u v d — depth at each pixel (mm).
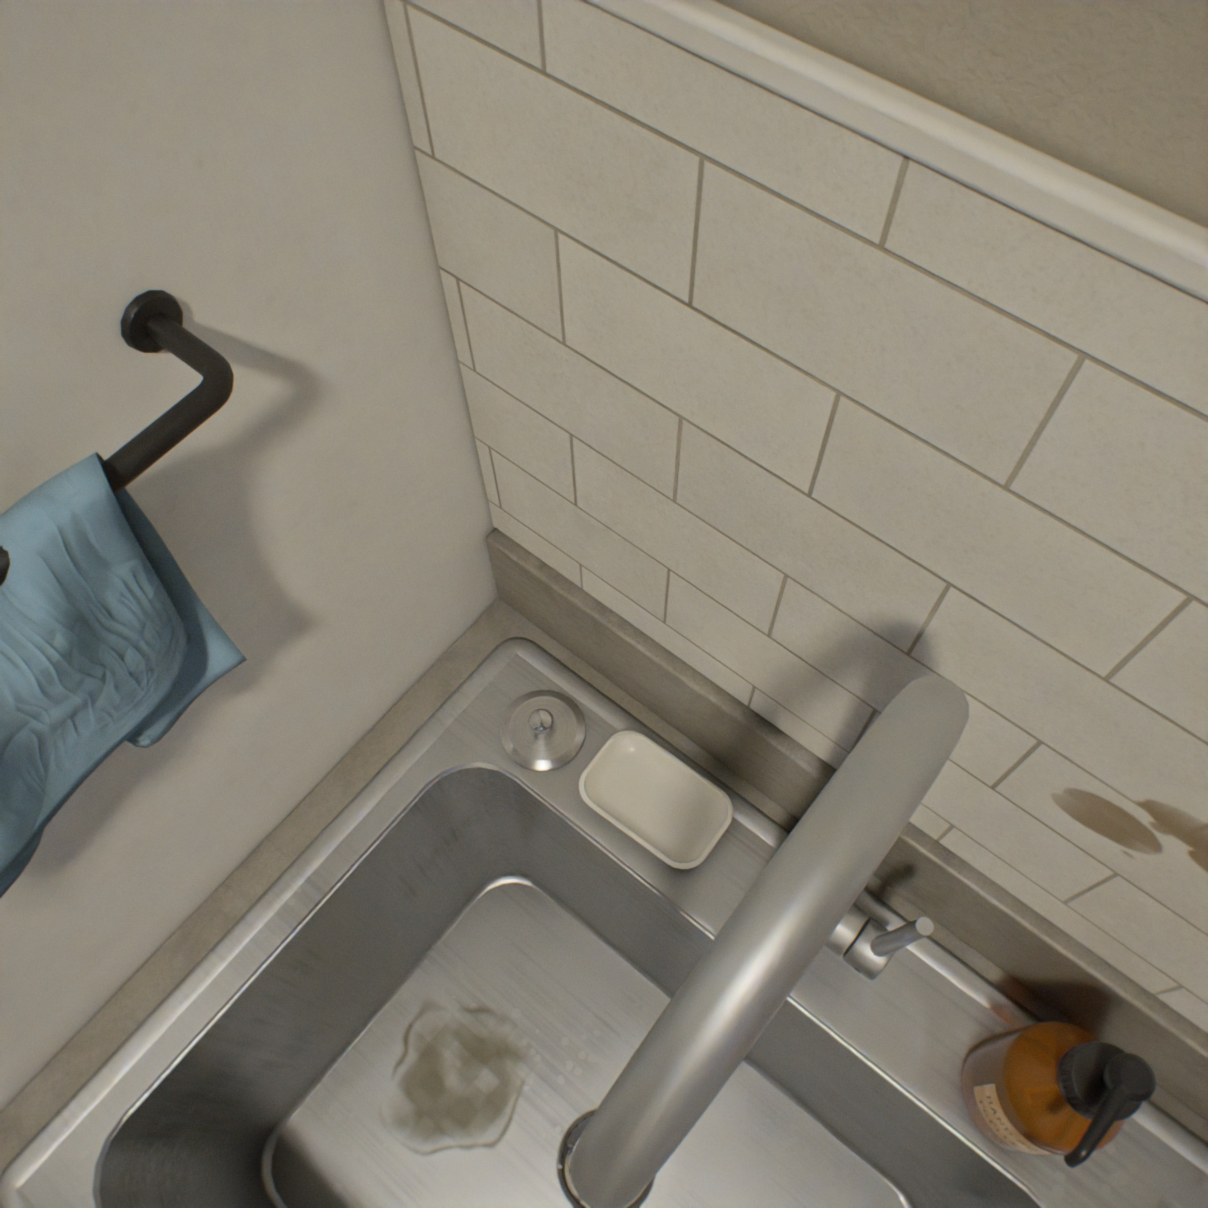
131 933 700
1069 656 438
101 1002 722
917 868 691
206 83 383
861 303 370
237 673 623
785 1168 925
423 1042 978
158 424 391
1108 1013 657
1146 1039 647
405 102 463
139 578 419
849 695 598
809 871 280
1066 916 621
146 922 708
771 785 761
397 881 852
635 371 499
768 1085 957
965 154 296
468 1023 985
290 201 447
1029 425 359
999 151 291
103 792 583
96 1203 667
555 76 389
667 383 488
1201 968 558
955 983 720
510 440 651
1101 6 258
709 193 380
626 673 793
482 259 517
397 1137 941
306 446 552
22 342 383
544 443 622
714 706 721
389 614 736
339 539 629
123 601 415
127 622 420
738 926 280
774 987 274
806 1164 926
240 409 496
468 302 558
